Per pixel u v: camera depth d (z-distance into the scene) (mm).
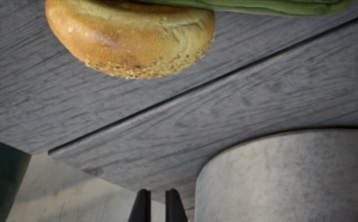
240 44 452
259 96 502
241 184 538
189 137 556
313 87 490
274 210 514
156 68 352
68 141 570
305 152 525
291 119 528
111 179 625
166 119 533
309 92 496
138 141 564
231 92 499
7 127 553
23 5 425
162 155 583
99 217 1029
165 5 358
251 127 540
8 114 536
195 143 564
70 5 348
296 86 490
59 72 485
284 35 443
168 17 349
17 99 517
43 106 524
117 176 619
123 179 624
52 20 353
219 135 552
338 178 512
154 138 559
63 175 1118
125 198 1006
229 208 538
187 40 350
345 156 519
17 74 489
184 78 487
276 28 437
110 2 355
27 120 542
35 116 537
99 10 344
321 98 502
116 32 340
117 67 350
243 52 459
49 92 508
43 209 1122
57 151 586
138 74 355
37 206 1134
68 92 507
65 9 347
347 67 469
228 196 543
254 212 521
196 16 357
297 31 439
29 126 550
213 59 467
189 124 539
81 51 349
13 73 488
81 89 503
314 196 508
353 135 527
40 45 459
